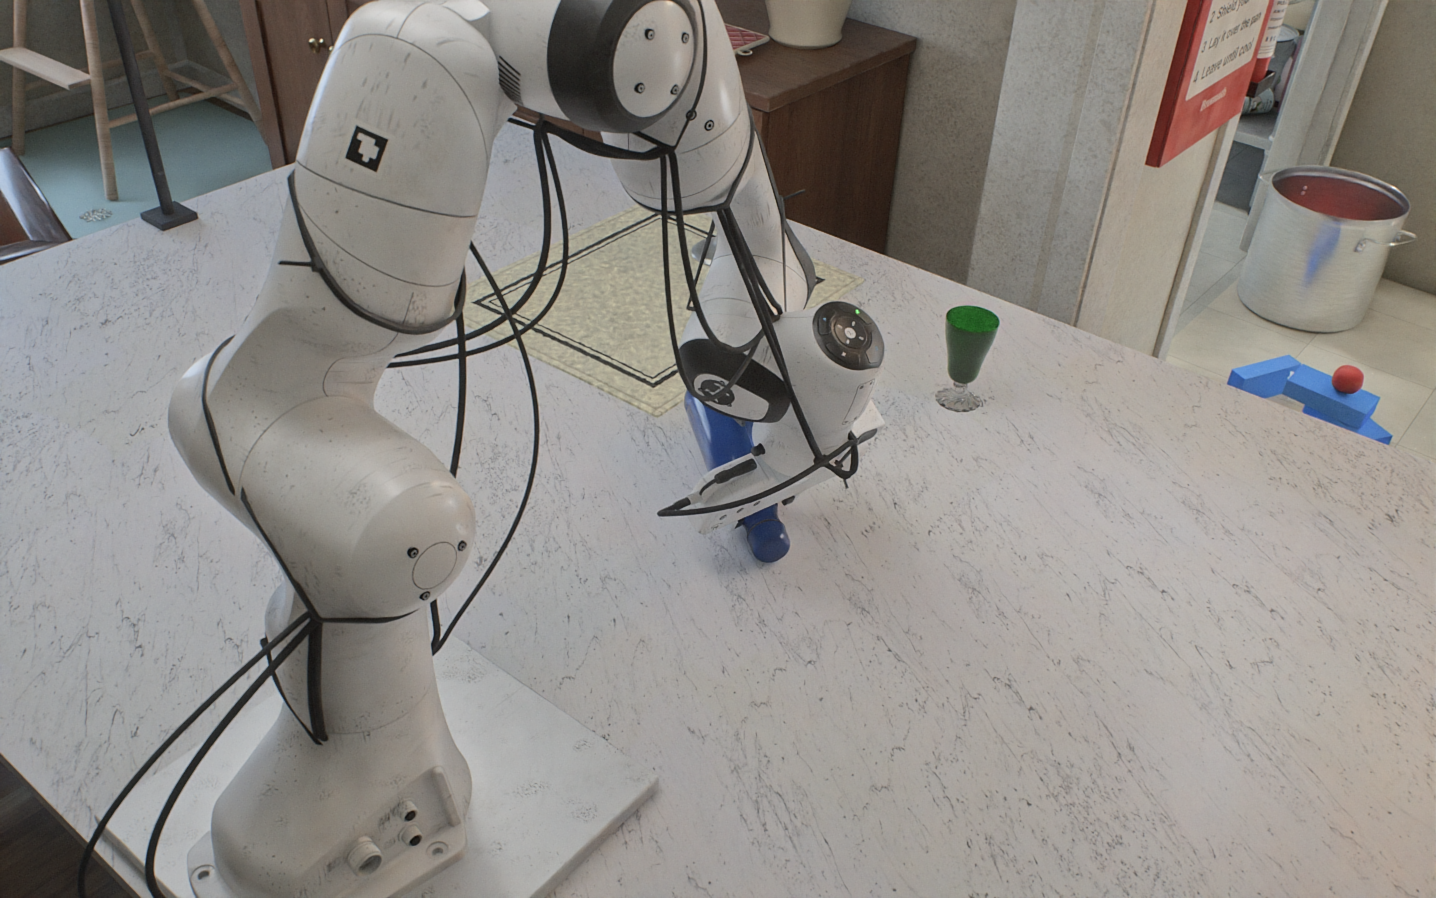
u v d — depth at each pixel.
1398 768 1.085
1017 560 1.289
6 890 1.722
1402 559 1.316
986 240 2.033
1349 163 3.319
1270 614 1.238
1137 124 1.822
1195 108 1.981
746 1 2.399
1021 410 1.516
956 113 2.305
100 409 1.438
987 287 2.074
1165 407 1.534
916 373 1.574
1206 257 3.454
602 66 0.694
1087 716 1.119
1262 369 2.830
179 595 1.196
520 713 1.072
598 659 1.151
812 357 1.026
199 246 1.769
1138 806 1.040
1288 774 1.074
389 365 0.871
